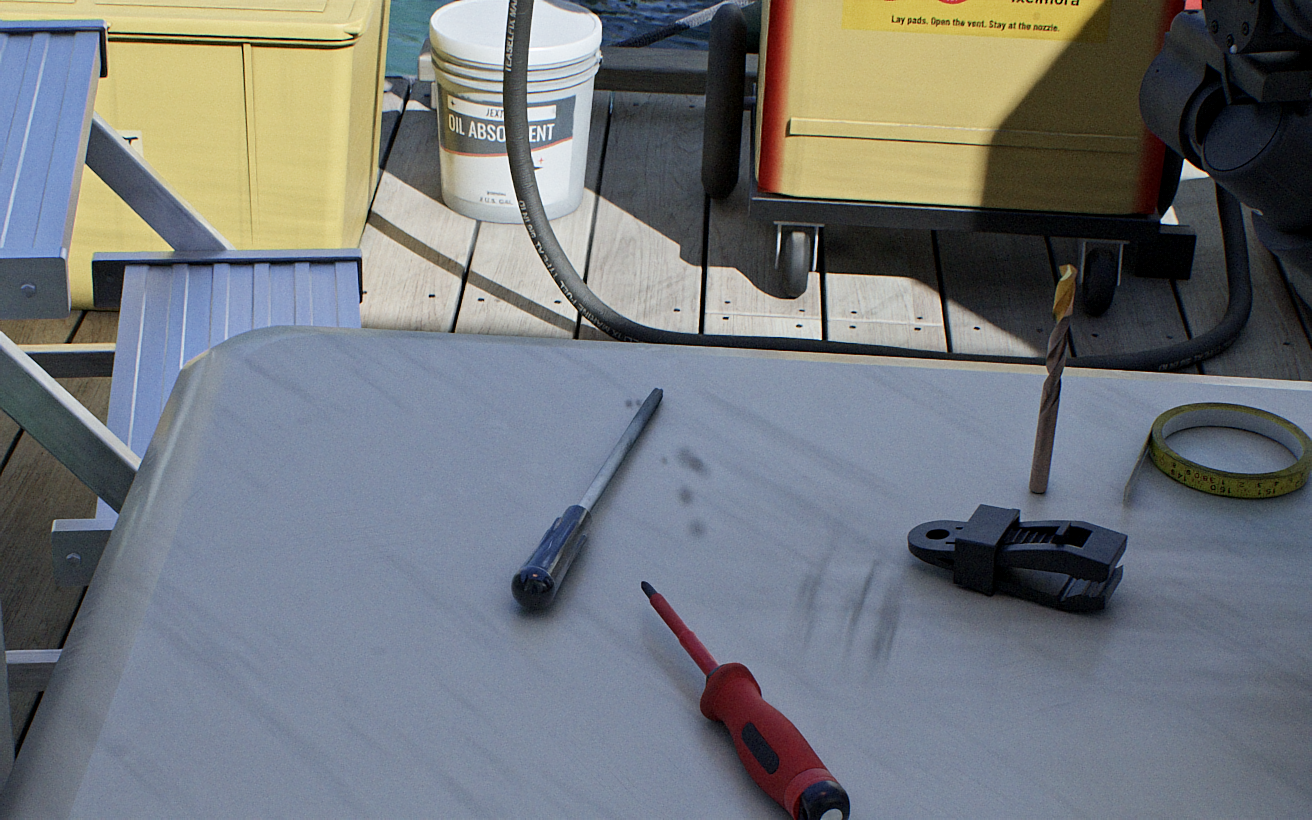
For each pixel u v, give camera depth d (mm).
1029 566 1332
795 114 3060
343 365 1551
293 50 2902
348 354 1563
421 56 3667
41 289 2046
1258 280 3271
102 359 2705
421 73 3675
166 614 1316
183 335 2494
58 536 2159
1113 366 2996
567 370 1552
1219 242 3372
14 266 2035
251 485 1428
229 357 1561
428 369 1549
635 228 3359
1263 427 1500
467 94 3280
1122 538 1334
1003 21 2982
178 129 2964
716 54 3290
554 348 1576
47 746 1233
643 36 4068
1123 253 3331
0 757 1698
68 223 2137
